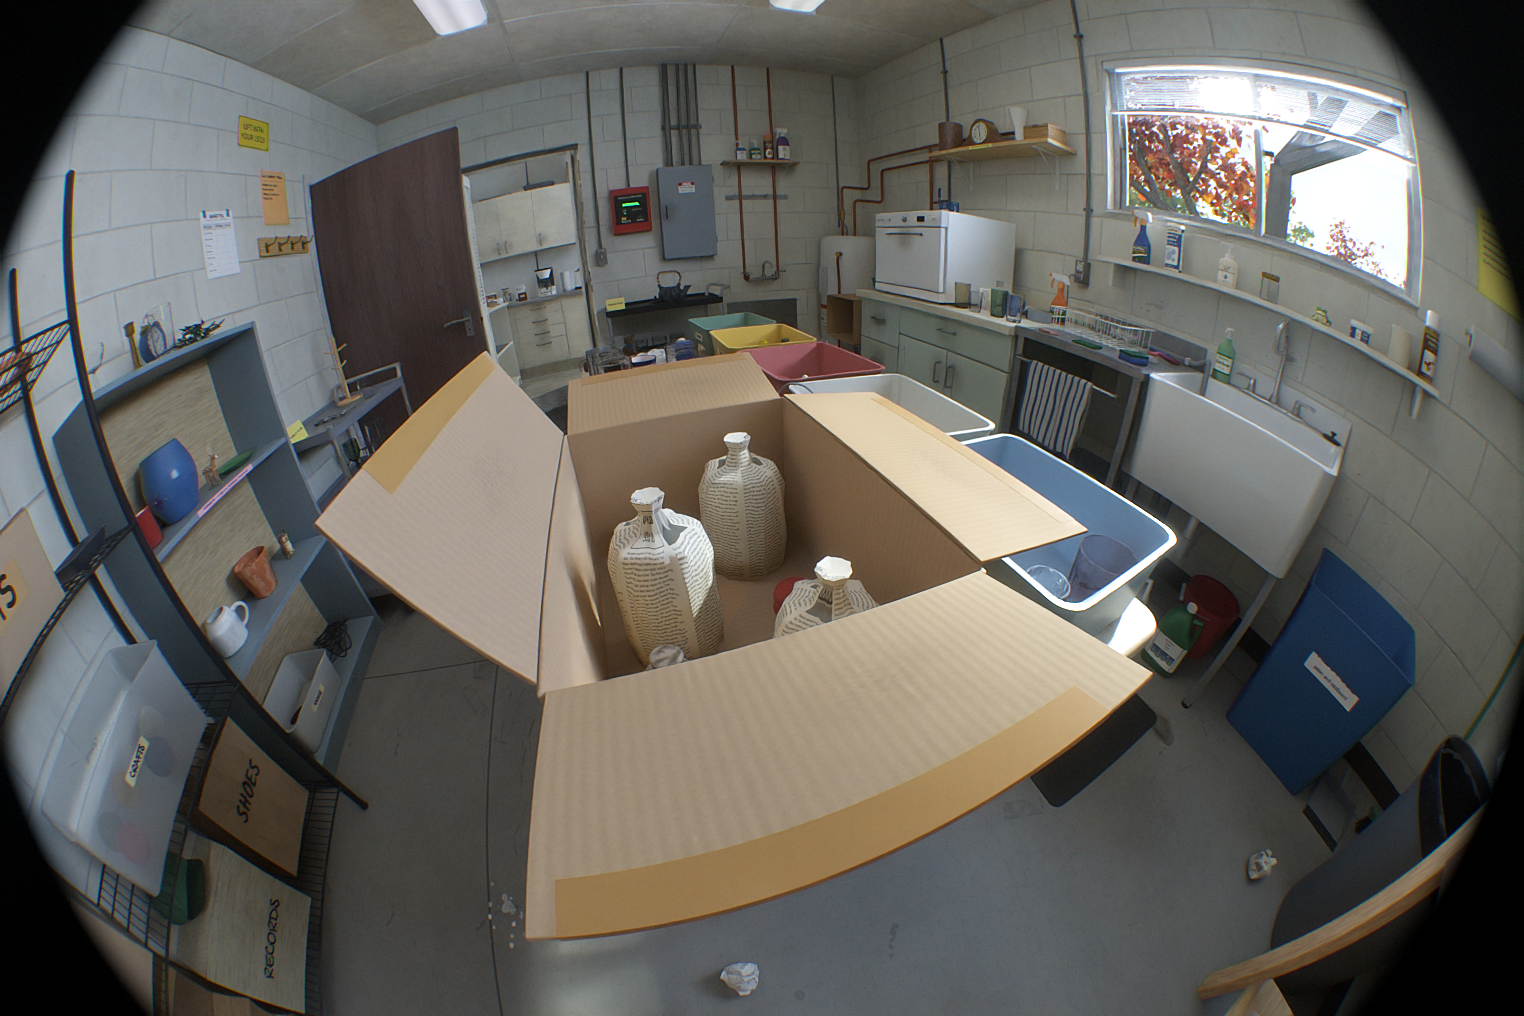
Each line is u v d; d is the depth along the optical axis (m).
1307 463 0.520
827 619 0.346
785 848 0.128
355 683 1.176
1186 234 0.984
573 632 0.350
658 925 0.101
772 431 0.635
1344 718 0.388
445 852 0.778
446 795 0.925
